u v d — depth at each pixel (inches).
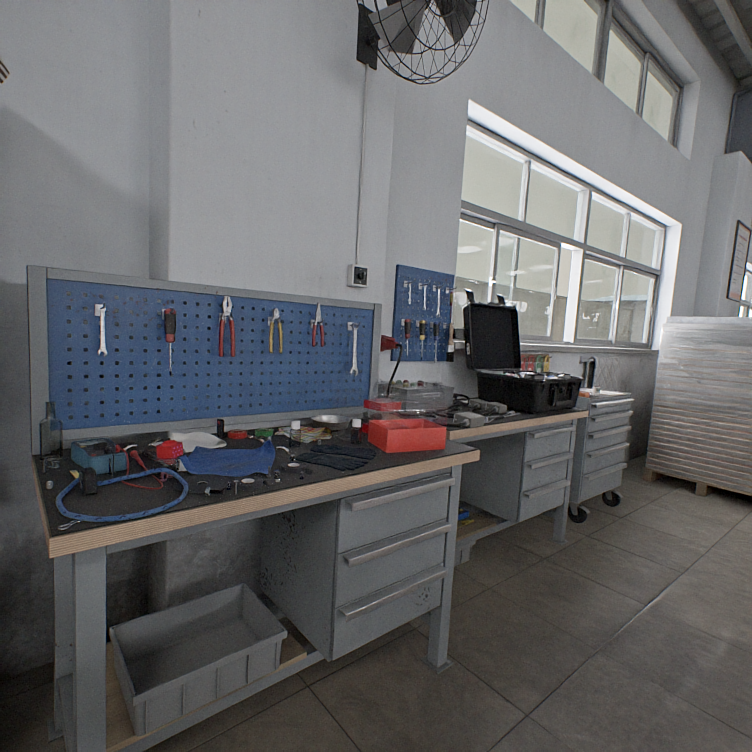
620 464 125.44
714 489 148.39
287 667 52.83
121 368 51.74
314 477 44.93
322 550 51.09
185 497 38.05
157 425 54.78
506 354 111.43
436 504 58.52
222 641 54.93
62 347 47.96
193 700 44.89
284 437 60.42
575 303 151.68
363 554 49.54
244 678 48.34
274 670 50.78
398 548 52.90
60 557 48.09
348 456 53.05
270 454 51.70
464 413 76.06
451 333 99.13
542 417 88.64
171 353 55.02
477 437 78.65
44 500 35.95
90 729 34.76
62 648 49.24
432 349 99.23
